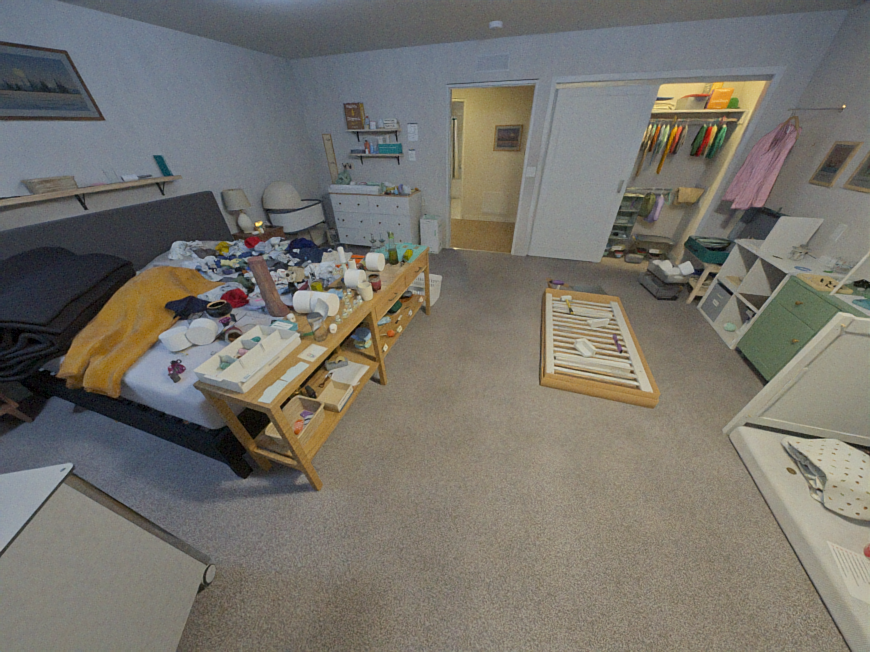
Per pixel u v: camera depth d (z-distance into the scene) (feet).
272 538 4.439
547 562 4.145
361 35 9.402
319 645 3.493
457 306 10.202
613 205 11.800
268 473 5.296
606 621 3.628
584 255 13.293
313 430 5.072
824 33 7.803
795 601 3.729
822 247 7.233
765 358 6.777
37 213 6.615
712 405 6.428
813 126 8.018
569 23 8.599
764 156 8.157
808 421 5.152
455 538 4.412
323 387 6.017
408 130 12.470
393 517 4.666
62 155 6.820
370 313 5.780
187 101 9.045
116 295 6.087
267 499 4.918
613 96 9.941
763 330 6.966
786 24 7.920
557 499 4.855
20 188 6.324
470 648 3.458
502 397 6.724
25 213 6.451
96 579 2.578
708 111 10.226
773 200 8.998
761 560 4.101
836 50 7.667
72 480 2.492
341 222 14.311
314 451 4.812
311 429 4.993
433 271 12.745
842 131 7.186
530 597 3.834
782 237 7.355
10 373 5.159
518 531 4.476
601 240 12.703
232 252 8.932
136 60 7.752
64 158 6.859
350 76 11.952
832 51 7.780
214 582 4.000
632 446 5.637
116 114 7.577
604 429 5.967
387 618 3.687
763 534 4.366
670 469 5.242
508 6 7.354
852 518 4.145
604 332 8.657
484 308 10.062
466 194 19.049
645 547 4.269
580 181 11.693
